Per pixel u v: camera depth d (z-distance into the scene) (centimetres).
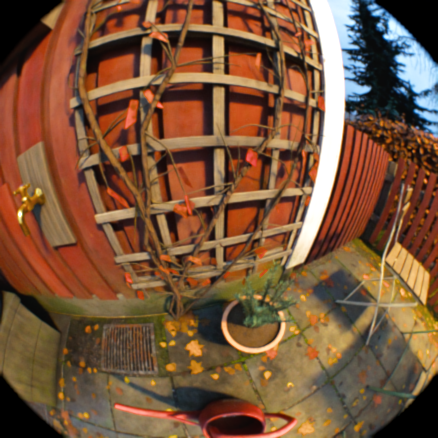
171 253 45.2
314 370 37.1
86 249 40.7
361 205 84.4
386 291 59.8
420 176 40.0
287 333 59.1
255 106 32.6
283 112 35.0
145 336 57.9
